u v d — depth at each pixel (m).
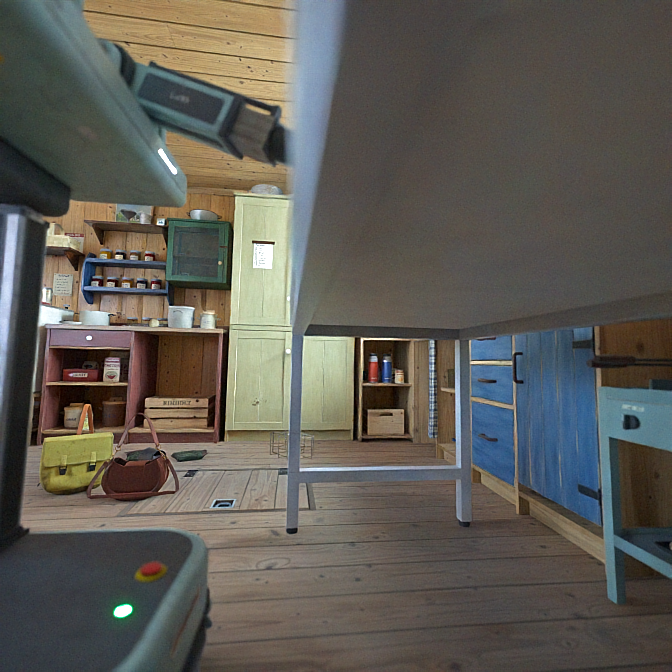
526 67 0.173
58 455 1.650
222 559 1.165
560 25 0.152
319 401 2.908
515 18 0.149
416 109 0.140
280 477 1.980
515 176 0.272
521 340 1.566
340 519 1.471
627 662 0.800
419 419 2.900
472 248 0.444
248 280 2.915
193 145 2.733
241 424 2.813
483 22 0.151
